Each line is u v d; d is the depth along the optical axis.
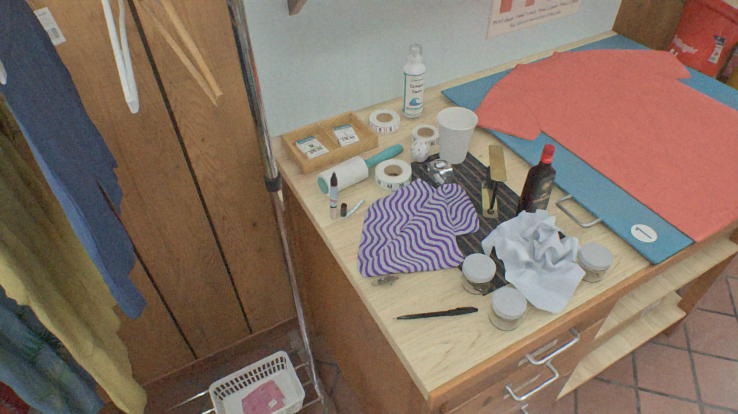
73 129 0.714
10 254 0.575
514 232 0.908
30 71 0.608
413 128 1.206
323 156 1.079
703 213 0.939
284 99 1.139
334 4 1.050
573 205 0.998
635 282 0.866
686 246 0.888
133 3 0.884
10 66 0.524
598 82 1.302
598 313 0.974
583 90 1.274
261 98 0.791
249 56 0.732
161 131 1.062
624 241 0.924
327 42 1.100
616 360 1.536
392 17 1.144
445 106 1.276
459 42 1.297
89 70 0.912
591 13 1.489
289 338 1.788
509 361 0.783
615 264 0.884
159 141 1.074
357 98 1.245
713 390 1.611
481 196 1.017
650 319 1.634
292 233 1.413
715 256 1.372
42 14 0.755
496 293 0.782
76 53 0.883
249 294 1.563
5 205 0.621
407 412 0.954
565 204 1.001
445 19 1.225
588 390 1.622
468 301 0.833
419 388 0.752
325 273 1.248
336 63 1.147
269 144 0.855
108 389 0.777
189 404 1.614
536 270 0.852
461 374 0.737
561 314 0.810
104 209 0.700
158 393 1.636
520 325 0.797
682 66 1.356
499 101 1.242
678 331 1.776
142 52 0.939
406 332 0.791
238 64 1.053
